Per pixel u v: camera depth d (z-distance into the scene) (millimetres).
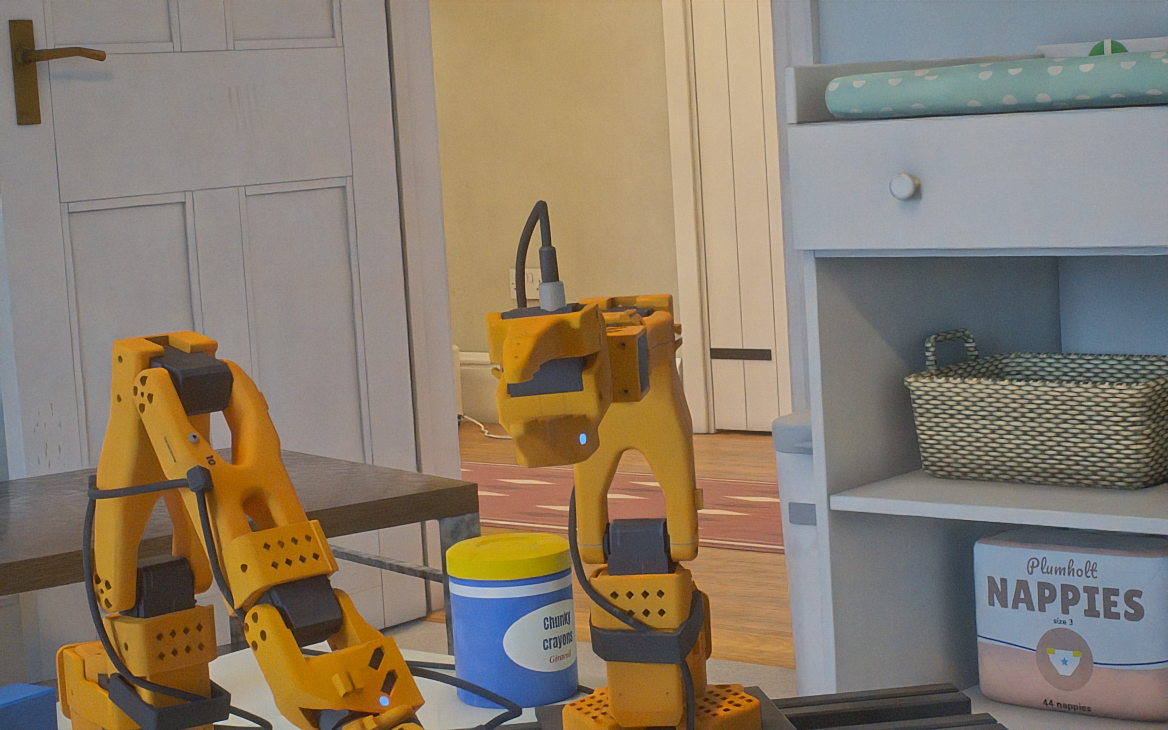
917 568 3118
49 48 3638
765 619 4160
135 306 3787
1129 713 2999
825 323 2947
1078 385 2863
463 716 1605
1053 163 2675
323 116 4096
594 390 1021
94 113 3706
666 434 1271
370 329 4196
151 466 1231
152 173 3800
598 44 6558
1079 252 2691
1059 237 2681
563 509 5378
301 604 1161
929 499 2884
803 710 1407
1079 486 2904
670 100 6398
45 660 3651
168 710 1245
